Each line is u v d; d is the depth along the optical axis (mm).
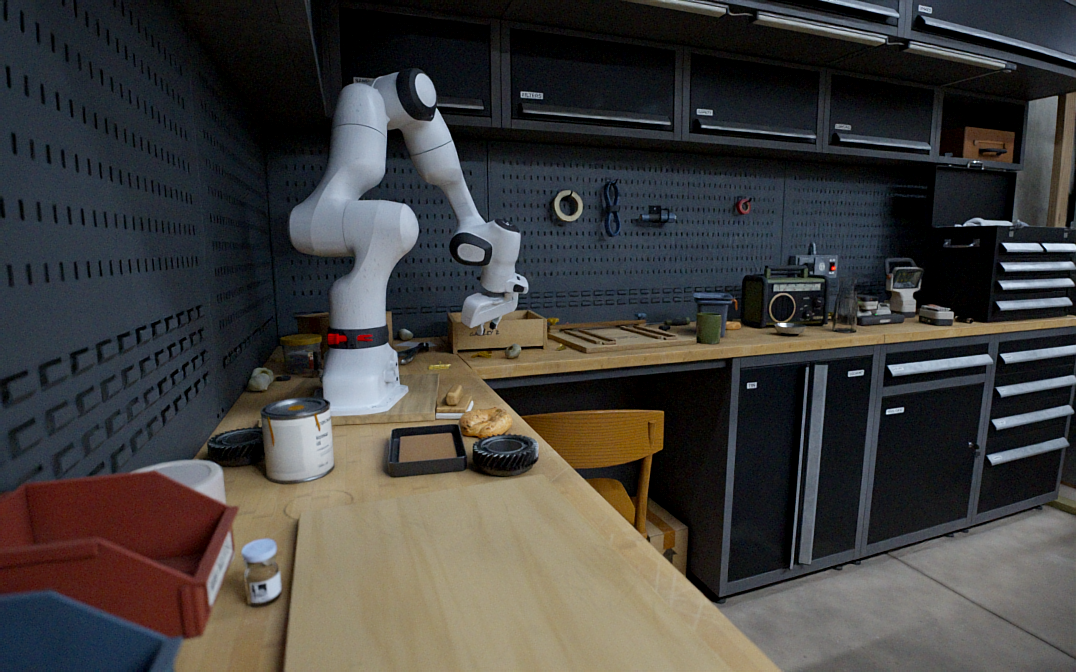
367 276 1022
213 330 953
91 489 385
